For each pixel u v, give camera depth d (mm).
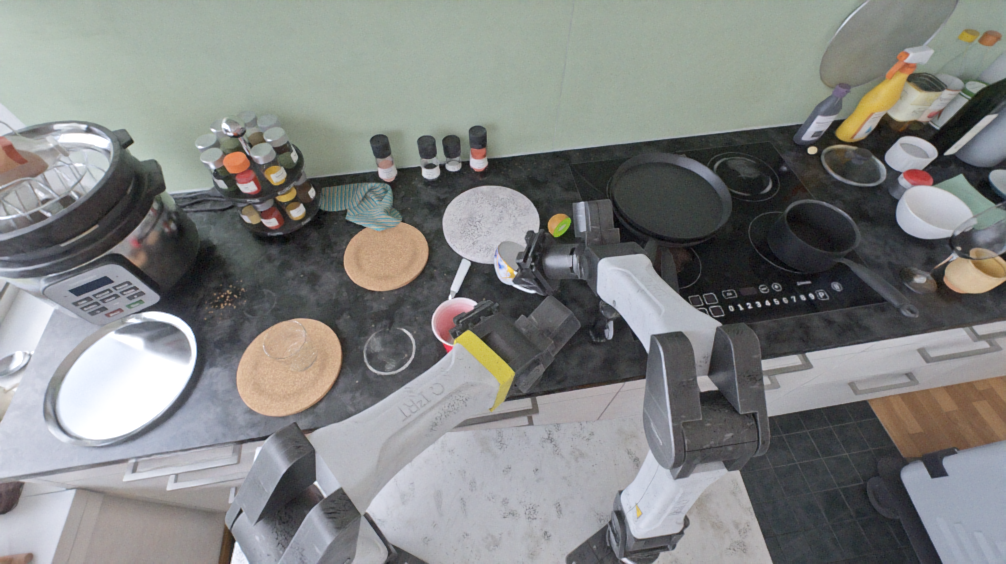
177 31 799
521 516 689
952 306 912
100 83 852
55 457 748
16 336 1105
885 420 1658
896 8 995
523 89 1014
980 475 1137
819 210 985
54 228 672
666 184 1075
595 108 1092
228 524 342
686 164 1104
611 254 575
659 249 997
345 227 1034
